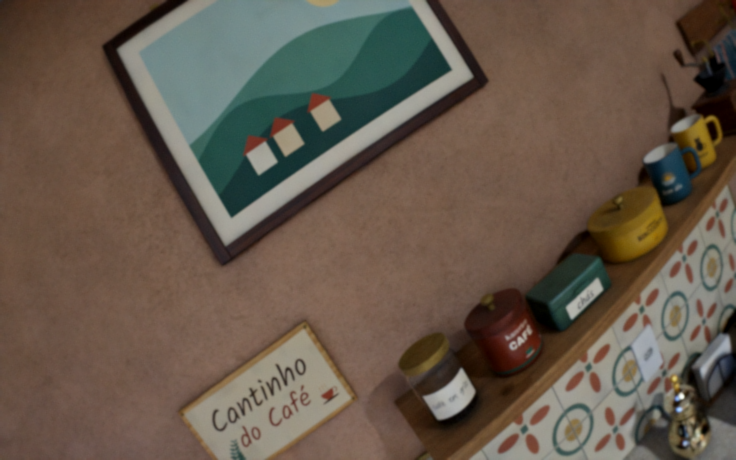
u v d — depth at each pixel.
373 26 0.767
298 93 0.740
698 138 0.708
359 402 0.773
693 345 0.938
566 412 0.852
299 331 0.740
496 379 0.641
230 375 0.716
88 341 0.676
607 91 0.887
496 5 0.832
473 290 0.816
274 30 0.731
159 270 0.705
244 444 0.718
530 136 0.843
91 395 0.675
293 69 0.738
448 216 0.806
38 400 0.651
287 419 0.734
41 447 0.648
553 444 0.846
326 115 0.750
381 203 0.782
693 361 0.939
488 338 0.616
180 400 0.709
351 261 0.771
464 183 0.813
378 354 0.780
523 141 0.839
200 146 0.707
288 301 0.749
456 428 0.593
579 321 0.625
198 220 0.700
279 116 0.734
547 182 0.850
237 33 0.718
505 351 0.611
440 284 0.803
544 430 0.841
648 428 0.907
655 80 0.922
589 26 0.881
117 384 0.686
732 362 0.835
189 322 0.715
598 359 0.868
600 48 0.886
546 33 0.855
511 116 0.834
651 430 0.903
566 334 0.620
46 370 0.656
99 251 0.683
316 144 0.746
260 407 0.725
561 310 0.628
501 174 0.829
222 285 0.727
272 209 0.732
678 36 0.948
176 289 0.711
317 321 0.759
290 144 0.738
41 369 0.654
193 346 0.716
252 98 0.725
